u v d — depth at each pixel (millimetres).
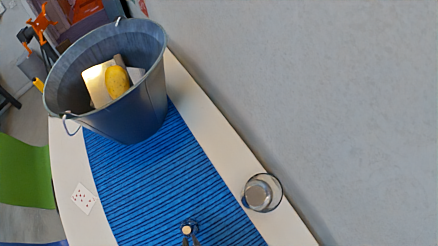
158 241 345
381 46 102
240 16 281
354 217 218
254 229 346
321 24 157
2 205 966
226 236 344
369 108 146
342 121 195
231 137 475
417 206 87
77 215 377
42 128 1444
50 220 966
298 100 264
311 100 236
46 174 706
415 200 91
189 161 445
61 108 322
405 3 55
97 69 442
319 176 289
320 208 320
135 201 397
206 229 356
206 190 404
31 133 1423
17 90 1706
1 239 753
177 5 483
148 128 437
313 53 192
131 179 427
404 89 94
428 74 61
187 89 571
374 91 132
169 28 675
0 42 1109
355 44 131
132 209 387
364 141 168
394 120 116
